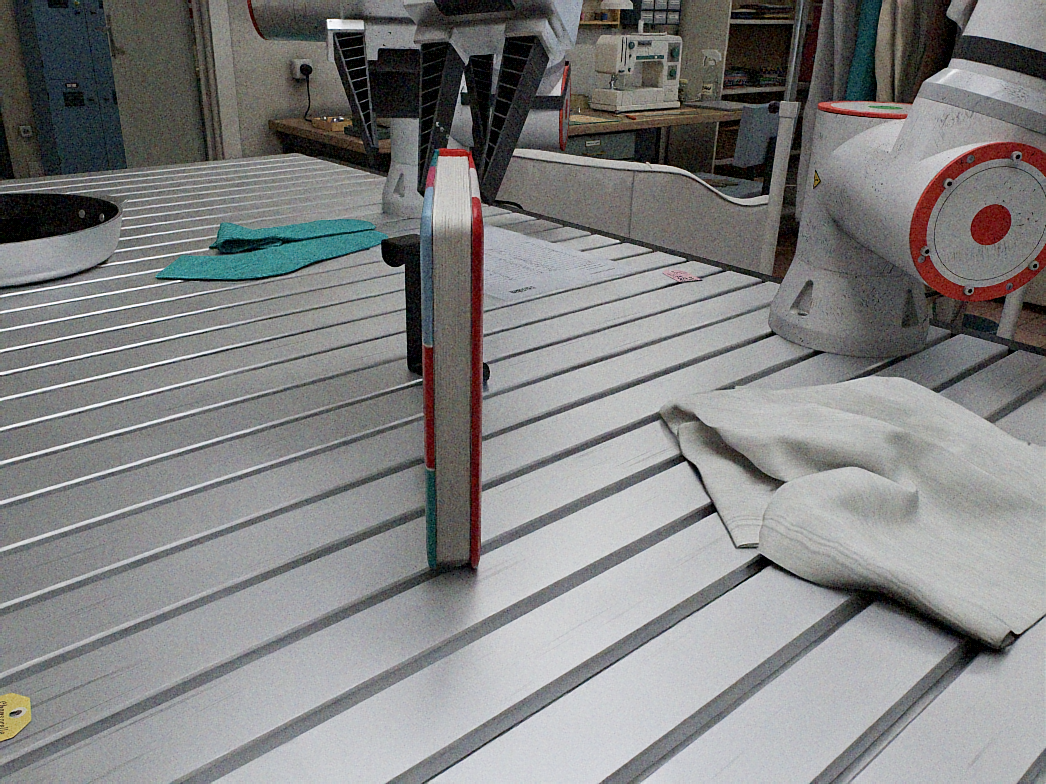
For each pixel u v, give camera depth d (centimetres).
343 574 49.4
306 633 45.7
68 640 43.9
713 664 43.4
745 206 257.3
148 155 370.9
